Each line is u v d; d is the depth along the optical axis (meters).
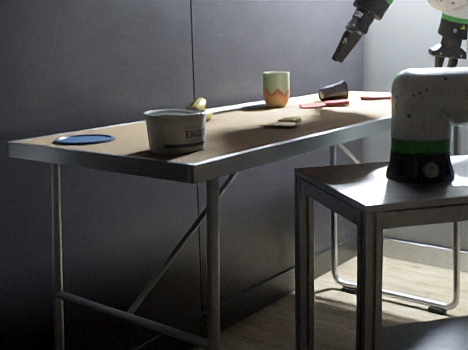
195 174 1.187
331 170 1.695
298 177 1.707
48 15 1.699
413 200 1.367
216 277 1.305
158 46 2.015
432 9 2.814
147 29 1.973
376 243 1.360
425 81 1.498
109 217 1.927
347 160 3.015
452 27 2.100
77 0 1.765
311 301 1.771
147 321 1.437
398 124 1.538
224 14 2.243
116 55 1.889
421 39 2.864
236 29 2.301
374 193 1.437
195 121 1.297
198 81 2.172
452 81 1.502
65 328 1.839
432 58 2.848
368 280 1.370
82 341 1.892
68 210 1.808
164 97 2.056
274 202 2.586
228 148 1.348
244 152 1.296
